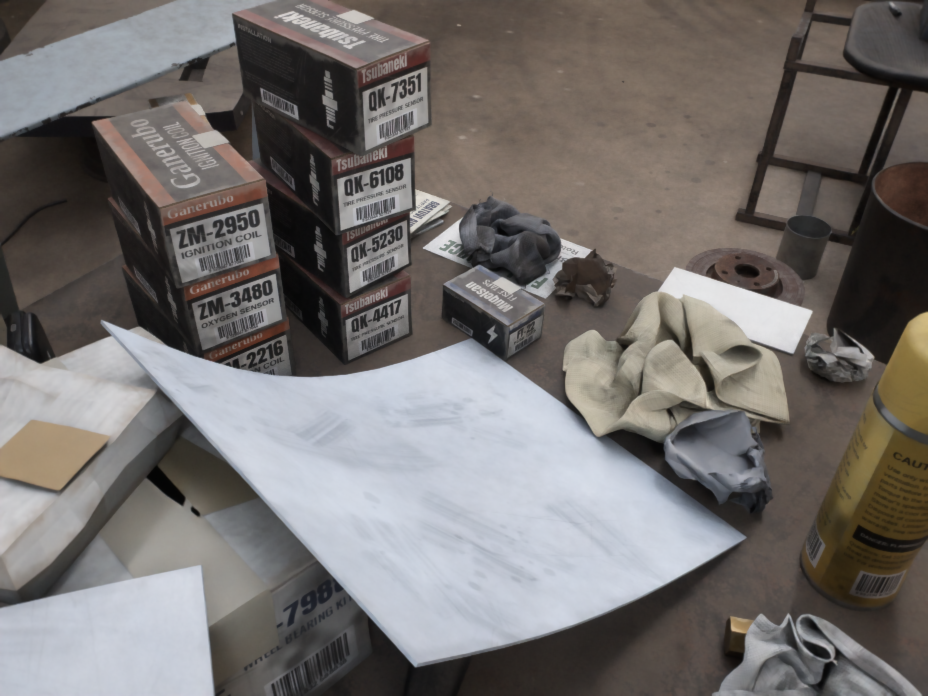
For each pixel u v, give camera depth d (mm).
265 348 726
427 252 918
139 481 499
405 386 717
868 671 502
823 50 3160
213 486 501
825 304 2001
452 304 812
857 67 1950
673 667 564
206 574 456
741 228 2239
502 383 754
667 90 2872
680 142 2594
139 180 615
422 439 645
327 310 762
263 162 776
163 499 493
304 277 773
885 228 1673
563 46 3138
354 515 476
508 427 697
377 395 690
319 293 761
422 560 468
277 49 660
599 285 850
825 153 2561
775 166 2494
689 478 646
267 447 498
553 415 727
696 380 709
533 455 669
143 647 406
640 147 2564
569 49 3118
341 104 638
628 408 686
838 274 2093
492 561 513
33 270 2023
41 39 2238
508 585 492
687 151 2552
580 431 715
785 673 516
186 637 412
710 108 2775
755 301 861
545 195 2342
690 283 882
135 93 2012
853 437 552
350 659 547
